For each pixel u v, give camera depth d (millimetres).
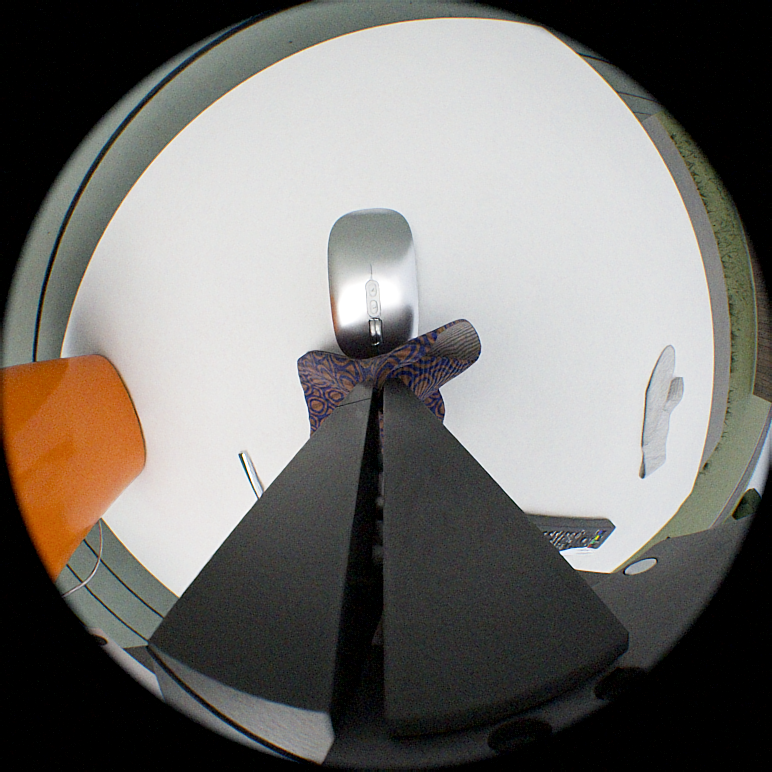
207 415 193
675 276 142
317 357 125
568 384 181
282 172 137
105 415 144
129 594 377
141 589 451
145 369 181
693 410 190
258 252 156
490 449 198
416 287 145
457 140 128
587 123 102
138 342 173
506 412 188
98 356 163
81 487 93
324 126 125
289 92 108
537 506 219
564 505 221
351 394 81
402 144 131
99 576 296
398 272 140
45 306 110
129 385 187
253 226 149
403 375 107
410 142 131
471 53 85
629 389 182
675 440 204
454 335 125
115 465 149
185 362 179
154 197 130
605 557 274
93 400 132
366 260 139
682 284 144
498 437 195
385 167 138
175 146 113
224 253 154
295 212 148
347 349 162
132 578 448
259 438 198
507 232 150
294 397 187
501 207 144
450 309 168
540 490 213
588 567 277
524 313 167
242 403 189
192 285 161
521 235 150
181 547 267
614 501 227
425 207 147
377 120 124
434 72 101
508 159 131
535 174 133
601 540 222
